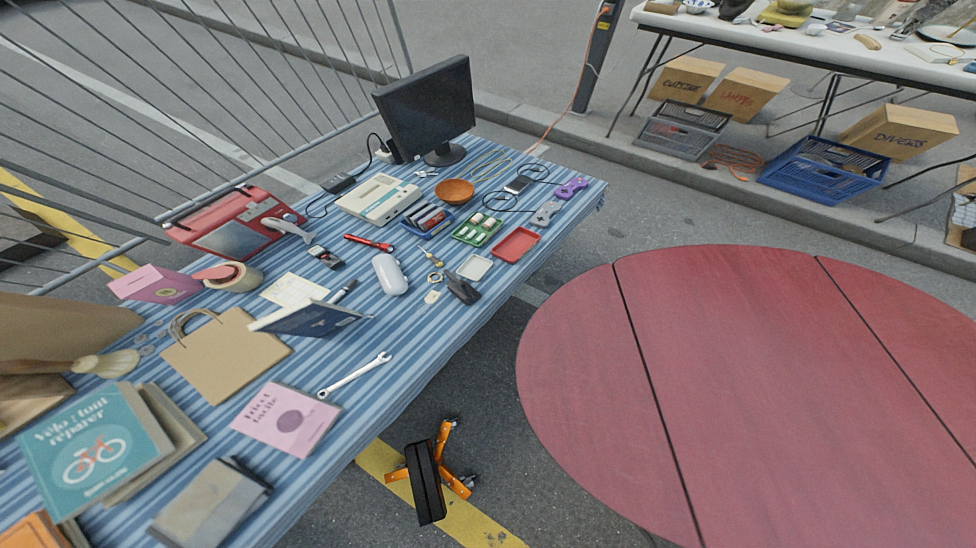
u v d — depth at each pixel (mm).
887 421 511
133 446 434
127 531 431
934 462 480
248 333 575
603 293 637
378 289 647
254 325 425
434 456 998
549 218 762
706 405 521
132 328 591
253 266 675
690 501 451
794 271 673
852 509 446
